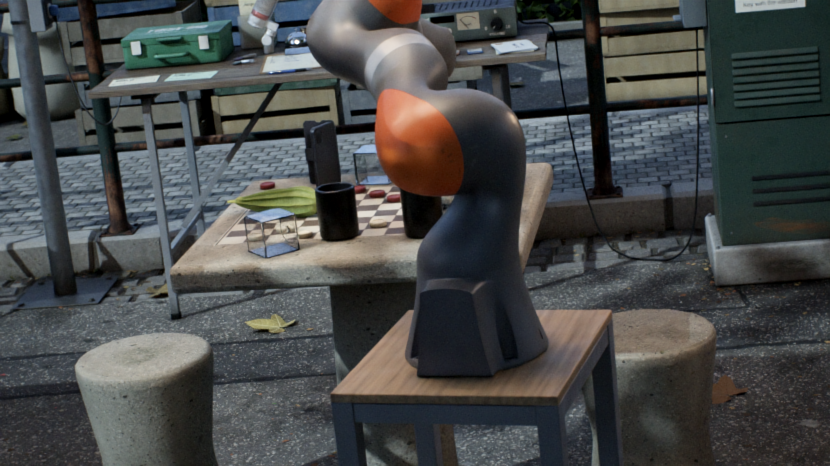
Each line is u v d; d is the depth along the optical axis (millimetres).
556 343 3144
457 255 3033
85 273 6586
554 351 3106
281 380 5272
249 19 6021
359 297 3984
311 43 3331
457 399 2955
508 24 5846
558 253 6224
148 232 6556
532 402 2918
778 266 5649
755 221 5648
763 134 5575
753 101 5542
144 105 5753
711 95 5548
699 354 3916
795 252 5632
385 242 3784
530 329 3084
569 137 7328
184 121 6285
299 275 3721
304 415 4984
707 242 5982
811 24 5469
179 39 5948
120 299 6217
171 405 4112
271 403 5094
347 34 3270
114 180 6535
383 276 3695
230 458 4740
